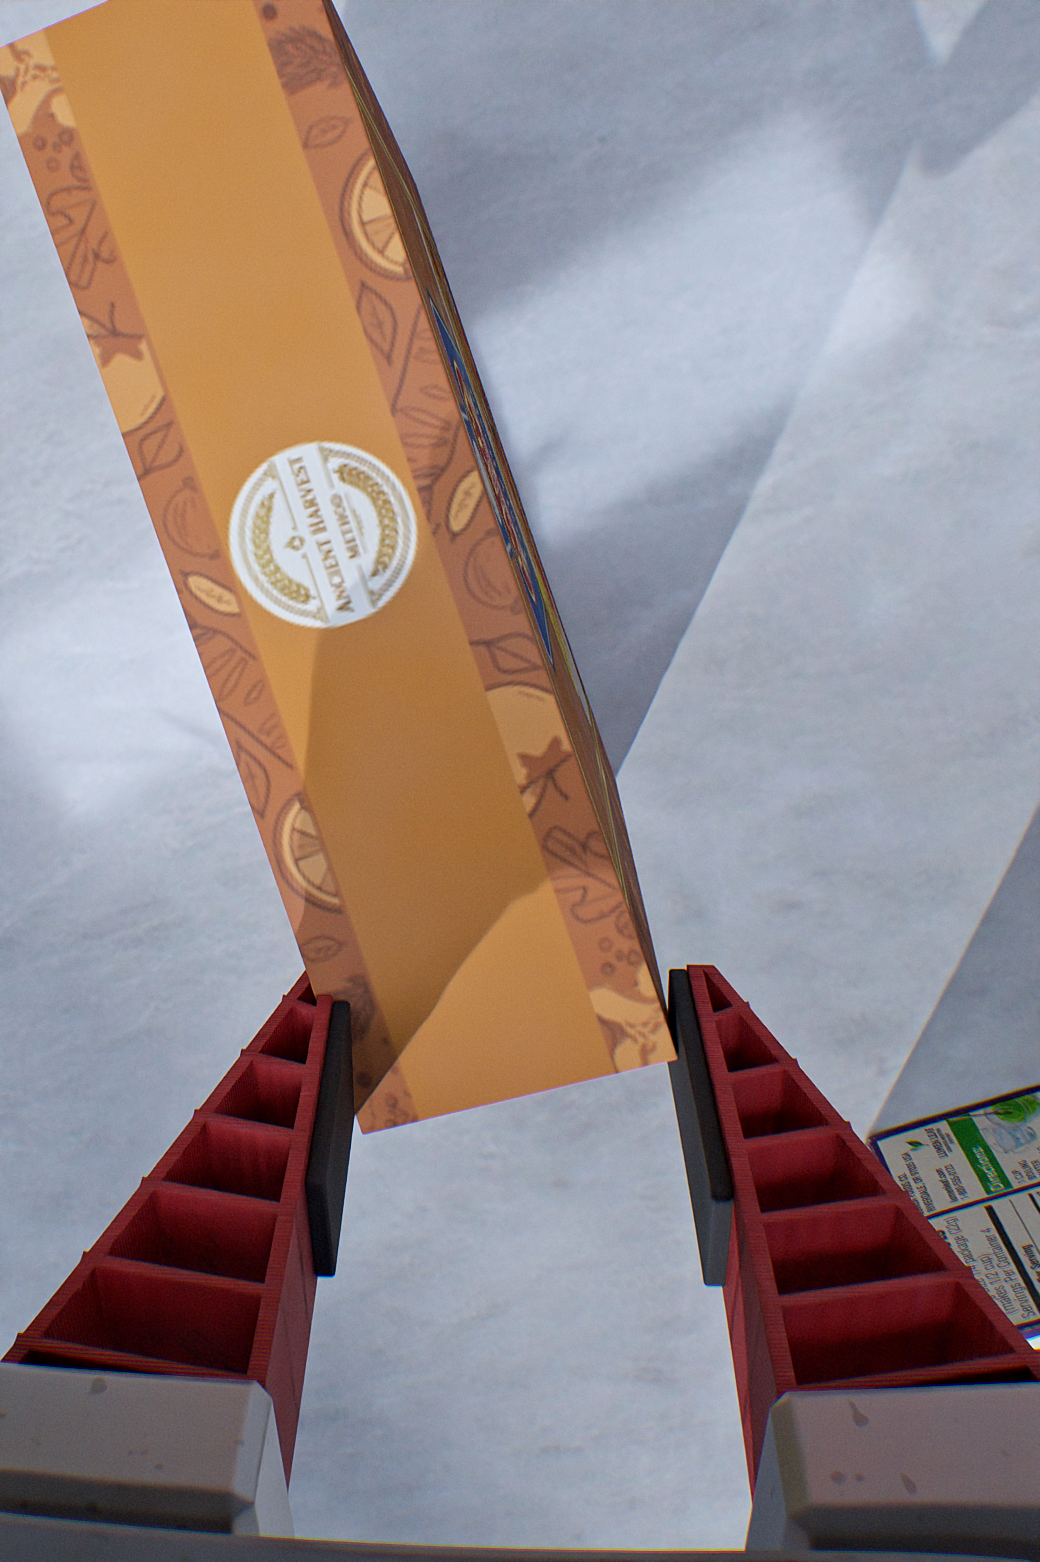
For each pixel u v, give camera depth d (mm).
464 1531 288
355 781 144
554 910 141
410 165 262
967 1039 259
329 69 137
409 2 259
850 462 253
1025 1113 248
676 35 251
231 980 285
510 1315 281
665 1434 277
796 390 254
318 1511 293
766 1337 101
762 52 249
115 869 287
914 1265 111
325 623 143
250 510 143
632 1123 272
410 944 144
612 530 262
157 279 142
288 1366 112
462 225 261
